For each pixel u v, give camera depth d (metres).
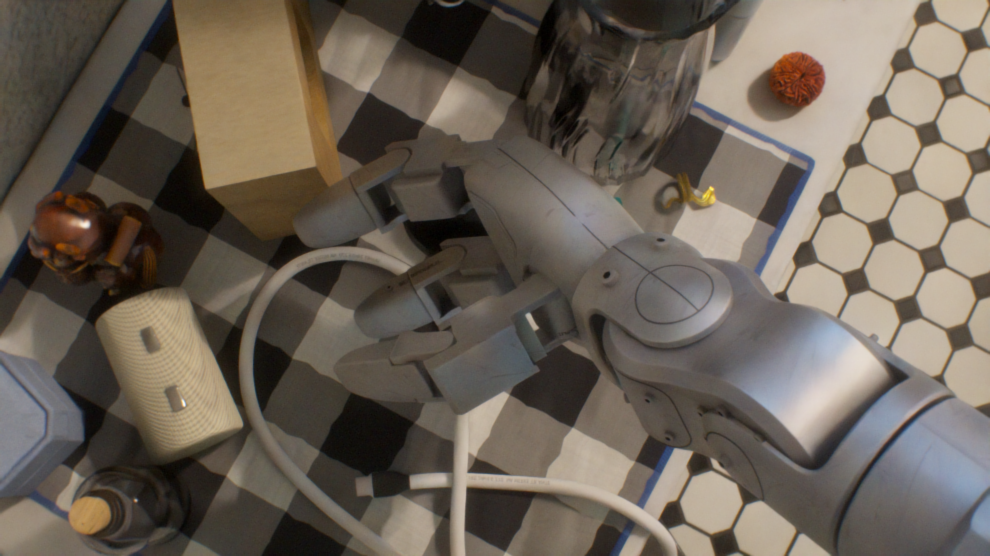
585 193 0.442
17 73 0.567
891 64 1.261
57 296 0.601
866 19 0.622
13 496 0.588
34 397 0.548
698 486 1.198
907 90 1.257
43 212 0.542
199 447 0.569
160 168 0.611
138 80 0.618
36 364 0.588
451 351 0.441
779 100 0.615
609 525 0.584
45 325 0.599
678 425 0.395
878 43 0.620
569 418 0.591
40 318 0.600
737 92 0.616
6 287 0.602
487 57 0.618
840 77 0.617
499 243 0.478
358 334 0.598
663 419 0.397
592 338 0.422
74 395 0.594
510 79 0.617
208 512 0.585
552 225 0.438
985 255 1.231
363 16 0.622
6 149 0.593
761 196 0.607
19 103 0.583
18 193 0.610
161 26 0.622
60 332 0.599
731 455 0.361
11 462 0.544
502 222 0.457
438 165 0.485
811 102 0.604
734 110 0.615
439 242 0.595
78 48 0.611
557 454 0.589
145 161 0.611
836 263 1.230
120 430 0.591
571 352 0.596
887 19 0.622
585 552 0.582
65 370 0.596
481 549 0.582
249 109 0.489
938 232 1.234
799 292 1.226
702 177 0.609
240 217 0.544
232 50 0.493
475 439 0.590
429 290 0.541
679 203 0.607
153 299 0.557
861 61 0.618
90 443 0.591
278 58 0.493
